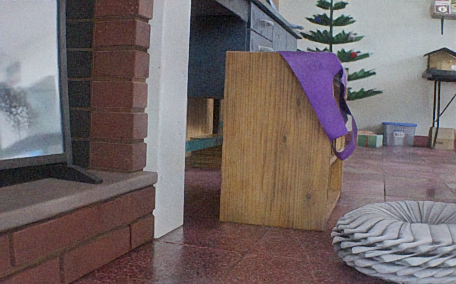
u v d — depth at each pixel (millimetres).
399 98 4910
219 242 1151
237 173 1340
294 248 1119
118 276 886
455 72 4181
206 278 903
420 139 4863
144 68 1102
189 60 2086
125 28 1059
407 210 1060
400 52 4868
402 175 2452
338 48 5066
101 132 1095
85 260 861
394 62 4896
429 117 4825
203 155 2472
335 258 1044
